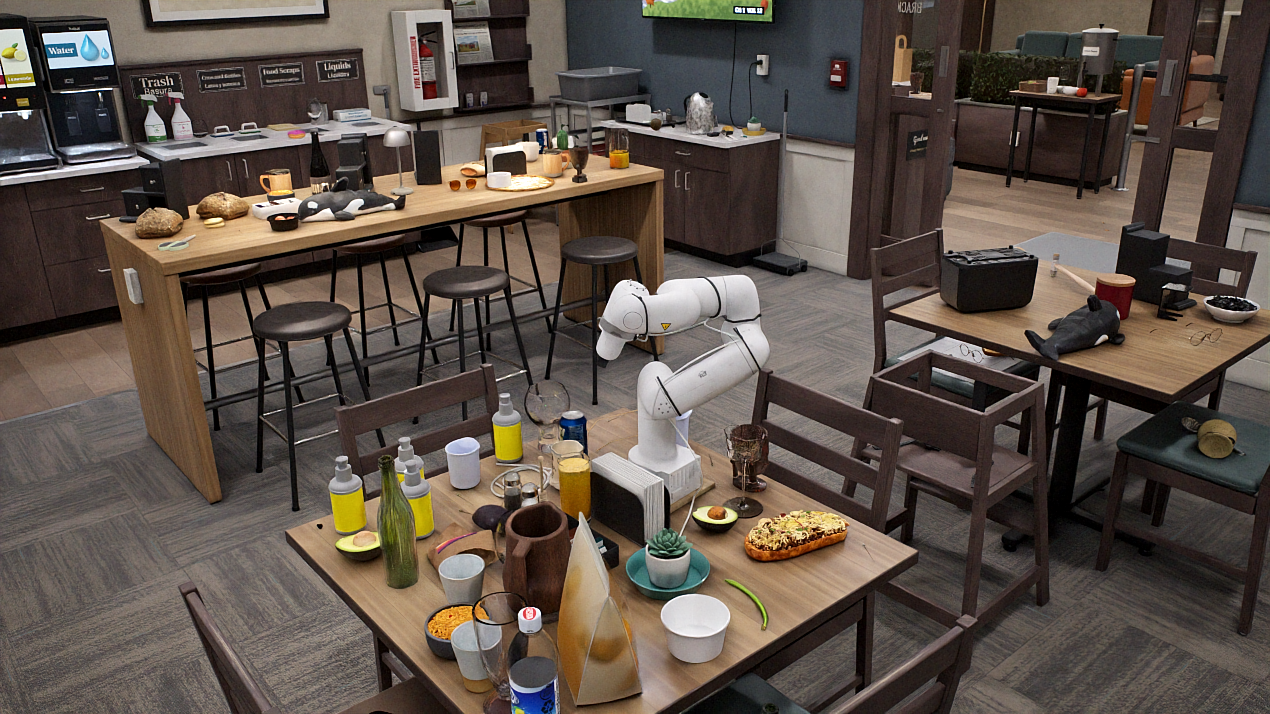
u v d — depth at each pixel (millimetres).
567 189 4230
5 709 2624
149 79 5793
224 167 5654
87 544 3369
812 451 2387
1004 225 7135
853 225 5918
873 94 5576
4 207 4953
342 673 2737
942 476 2702
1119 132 8141
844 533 1940
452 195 4120
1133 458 2951
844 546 1934
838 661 2753
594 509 2037
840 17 5640
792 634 1701
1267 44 4068
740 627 1705
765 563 1884
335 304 3652
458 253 5094
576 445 2166
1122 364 2765
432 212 3845
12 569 3236
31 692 2684
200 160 5559
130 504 3616
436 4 6849
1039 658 2752
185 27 5869
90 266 5281
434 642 1611
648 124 6453
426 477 2467
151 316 3553
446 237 7004
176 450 3798
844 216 5964
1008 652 2777
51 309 5216
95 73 5151
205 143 5773
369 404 2346
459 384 2494
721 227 6131
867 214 5832
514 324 4034
